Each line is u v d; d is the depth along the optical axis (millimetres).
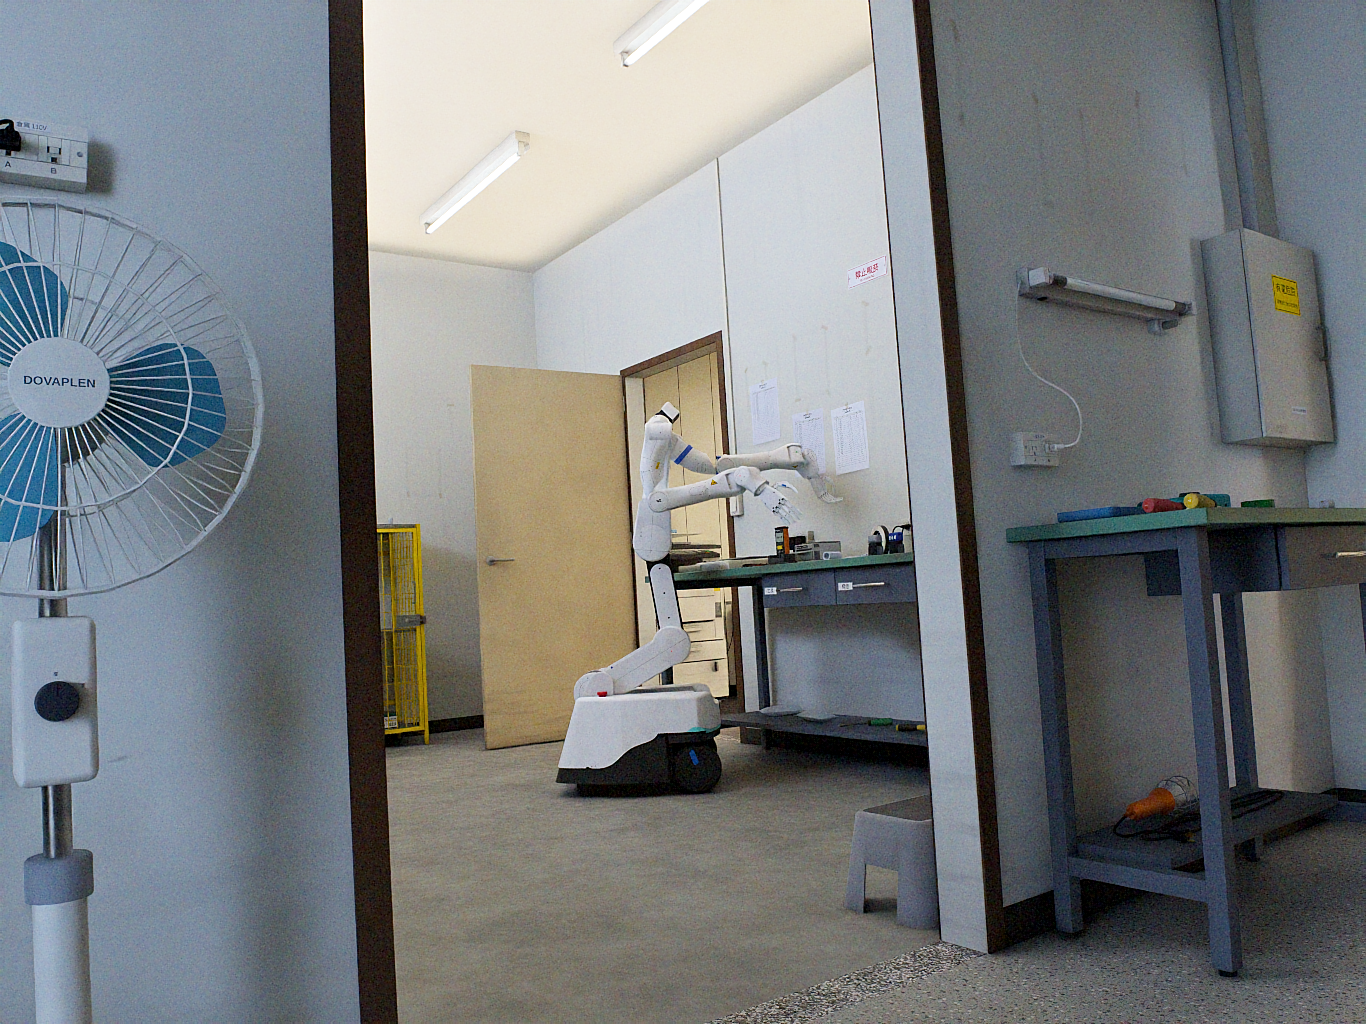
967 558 2136
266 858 1325
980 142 2312
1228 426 2770
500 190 5681
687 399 7786
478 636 6659
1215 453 2762
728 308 5356
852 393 4623
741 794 3909
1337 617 2982
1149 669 2486
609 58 4351
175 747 1277
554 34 4137
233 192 1382
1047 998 1825
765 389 5115
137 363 1015
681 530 7639
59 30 1276
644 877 2813
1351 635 2950
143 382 1022
